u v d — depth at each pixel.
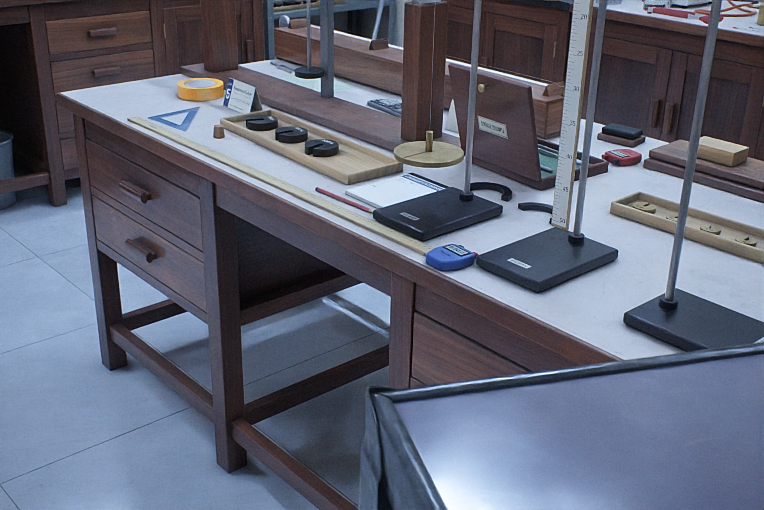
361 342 2.889
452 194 1.734
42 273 3.286
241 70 2.586
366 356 2.526
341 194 1.779
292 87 2.426
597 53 1.414
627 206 1.691
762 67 3.078
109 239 2.469
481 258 1.479
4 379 2.653
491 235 1.612
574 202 1.767
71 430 2.436
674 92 3.330
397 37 5.257
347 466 2.322
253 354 2.809
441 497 0.570
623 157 1.964
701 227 1.631
